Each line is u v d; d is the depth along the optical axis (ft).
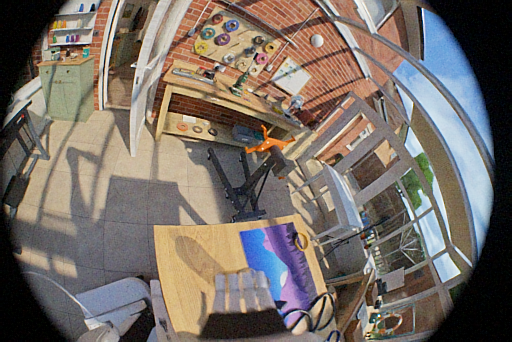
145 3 4.587
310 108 8.269
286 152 9.785
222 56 4.647
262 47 4.620
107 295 1.109
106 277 1.814
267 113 5.711
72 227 1.787
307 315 1.324
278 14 3.342
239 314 0.320
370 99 8.244
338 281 4.846
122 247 2.635
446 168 1.800
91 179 2.907
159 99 5.368
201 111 6.726
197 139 6.830
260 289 0.508
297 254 2.122
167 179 4.780
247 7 2.987
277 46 4.649
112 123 4.405
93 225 2.342
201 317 0.938
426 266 5.578
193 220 4.463
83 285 1.174
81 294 0.712
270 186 7.649
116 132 4.361
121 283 1.472
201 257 1.417
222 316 0.302
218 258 1.512
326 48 4.803
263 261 1.763
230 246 1.691
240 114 7.568
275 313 0.298
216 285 0.530
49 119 1.880
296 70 5.848
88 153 3.149
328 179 6.198
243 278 0.573
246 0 2.709
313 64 5.633
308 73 6.046
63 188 1.985
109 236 2.541
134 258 2.681
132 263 2.559
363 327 1.386
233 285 0.532
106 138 3.932
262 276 0.577
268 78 6.072
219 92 4.410
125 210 3.283
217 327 0.236
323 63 5.590
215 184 5.857
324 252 6.737
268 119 6.052
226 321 0.275
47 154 1.697
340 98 7.881
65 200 1.918
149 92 4.637
